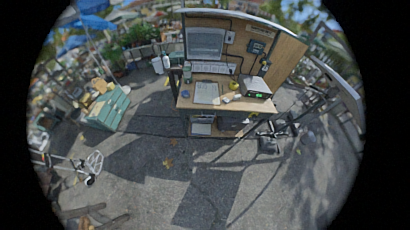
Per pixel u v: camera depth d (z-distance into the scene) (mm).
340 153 848
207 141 1253
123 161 1049
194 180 975
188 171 1034
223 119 1023
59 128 1253
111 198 742
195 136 1294
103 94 1148
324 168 802
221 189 908
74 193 614
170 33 1933
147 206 768
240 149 1177
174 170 1037
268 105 654
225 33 530
